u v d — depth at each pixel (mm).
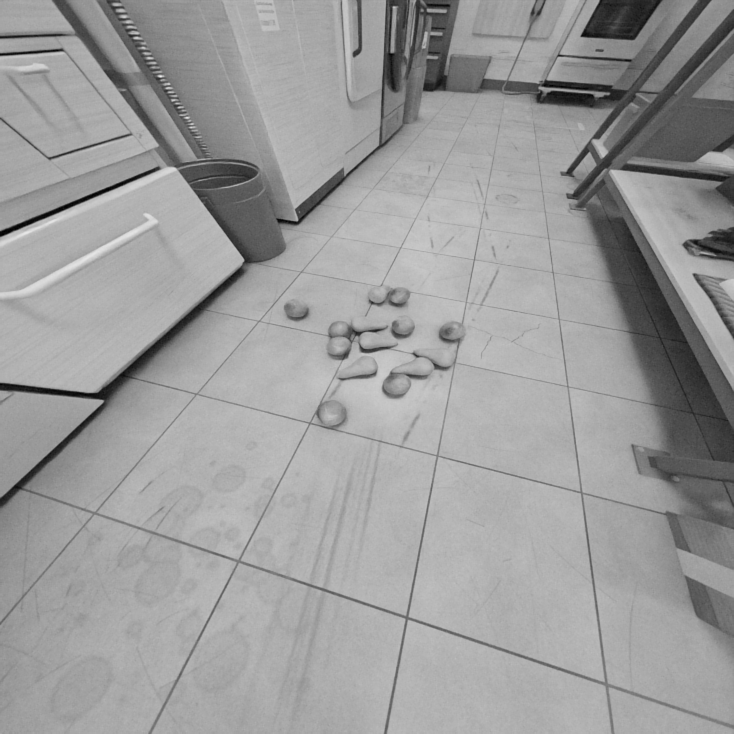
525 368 639
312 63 759
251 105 638
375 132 1459
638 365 656
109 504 441
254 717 314
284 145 767
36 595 371
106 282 465
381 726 313
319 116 883
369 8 915
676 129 997
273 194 893
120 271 480
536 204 1203
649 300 811
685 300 550
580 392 603
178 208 540
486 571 403
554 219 1119
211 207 639
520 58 2743
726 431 556
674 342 707
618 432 547
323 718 315
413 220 1074
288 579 390
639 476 495
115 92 391
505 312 758
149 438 509
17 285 364
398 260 898
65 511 433
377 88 1214
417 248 948
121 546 408
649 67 1010
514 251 956
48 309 404
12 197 335
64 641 346
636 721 321
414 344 674
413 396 583
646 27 2047
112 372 532
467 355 658
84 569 390
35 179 348
